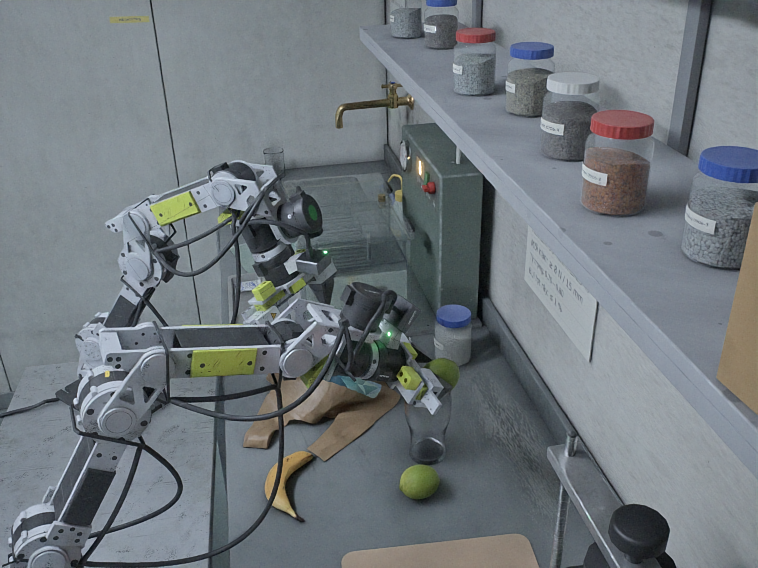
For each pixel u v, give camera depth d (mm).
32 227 2681
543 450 1396
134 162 2644
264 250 1253
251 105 2630
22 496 1297
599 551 667
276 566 1178
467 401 1531
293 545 1215
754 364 463
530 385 1517
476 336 1742
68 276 2791
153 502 1279
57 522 969
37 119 2516
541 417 1475
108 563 1030
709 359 529
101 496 978
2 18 2355
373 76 2663
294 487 1330
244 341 1000
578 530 1225
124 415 936
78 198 2665
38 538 970
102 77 2494
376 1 2547
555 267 1360
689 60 867
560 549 817
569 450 752
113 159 2625
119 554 1181
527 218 806
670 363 553
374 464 1376
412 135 1846
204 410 943
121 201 2699
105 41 2445
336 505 1290
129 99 2543
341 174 2689
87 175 2634
